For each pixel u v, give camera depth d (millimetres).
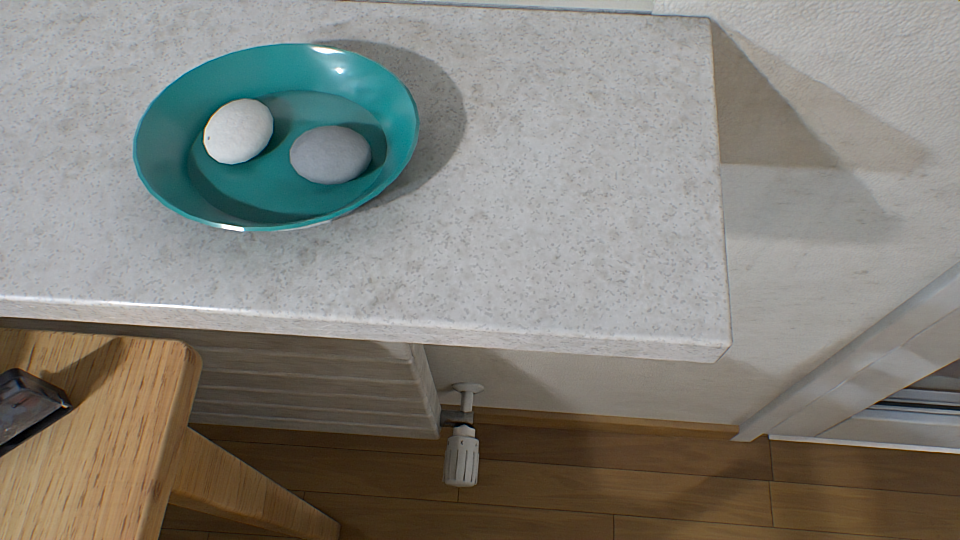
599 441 1172
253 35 368
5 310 322
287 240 318
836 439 1166
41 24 372
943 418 1035
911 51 384
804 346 790
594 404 1075
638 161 333
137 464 436
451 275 309
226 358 735
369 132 336
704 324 298
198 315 310
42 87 355
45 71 359
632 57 359
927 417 1036
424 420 923
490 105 347
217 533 1121
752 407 1024
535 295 305
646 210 322
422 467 1159
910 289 642
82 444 442
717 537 1109
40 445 442
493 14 372
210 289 308
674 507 1128
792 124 445
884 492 1134
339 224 321
